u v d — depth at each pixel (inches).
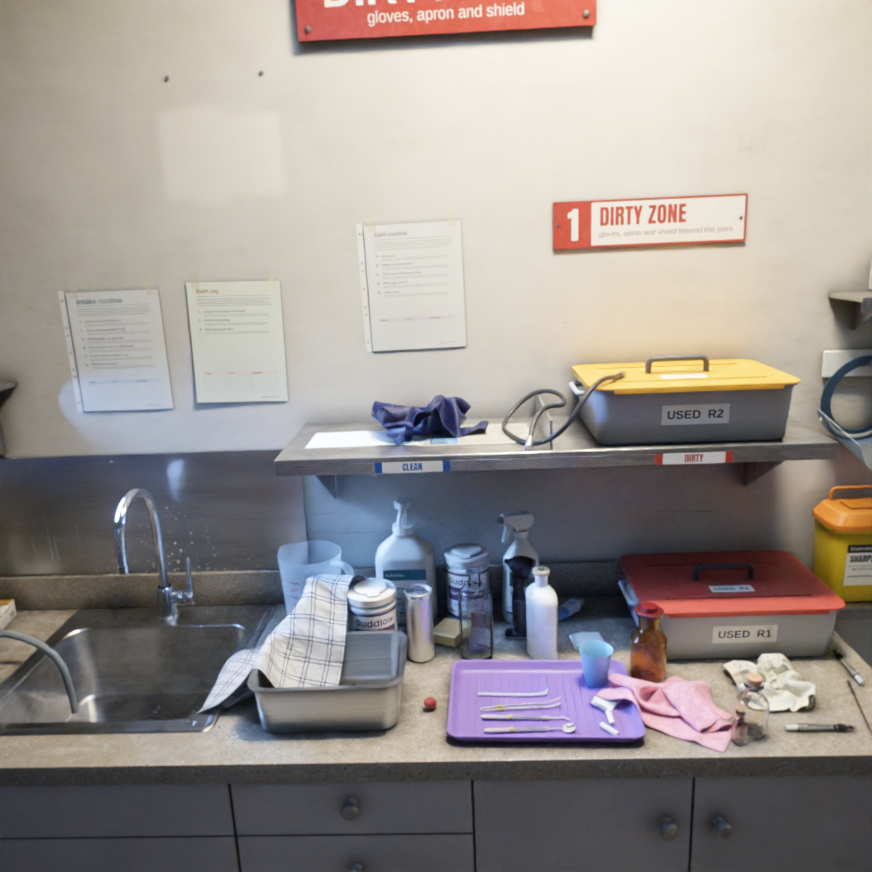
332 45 62.77
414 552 68.46
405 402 70.13
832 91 62.40
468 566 67.72
